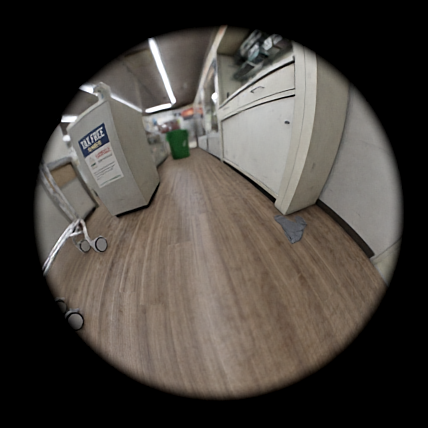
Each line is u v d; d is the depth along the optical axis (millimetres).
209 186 963
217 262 418
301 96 195
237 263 408
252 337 182
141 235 550
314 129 245
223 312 263
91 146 294
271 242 466
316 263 331
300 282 293
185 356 134
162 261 424
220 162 1663
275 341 154
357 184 281
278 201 625
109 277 315
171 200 831
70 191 475
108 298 232
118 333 131
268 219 587
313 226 498
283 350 119
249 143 758
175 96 2315
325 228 468
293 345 121
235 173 1194
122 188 583
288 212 586
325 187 537
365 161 187
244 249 456
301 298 244
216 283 349
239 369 97
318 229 474
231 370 96
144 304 262
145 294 295
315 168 396
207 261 424
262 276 350
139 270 377
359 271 196
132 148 546
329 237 413
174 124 4211
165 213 702
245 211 657
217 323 233
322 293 225
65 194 402
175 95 2237
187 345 167
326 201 553
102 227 621
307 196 546
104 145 346
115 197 597
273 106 367
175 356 128
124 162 483
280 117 370
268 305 260
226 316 251
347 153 286
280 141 453
